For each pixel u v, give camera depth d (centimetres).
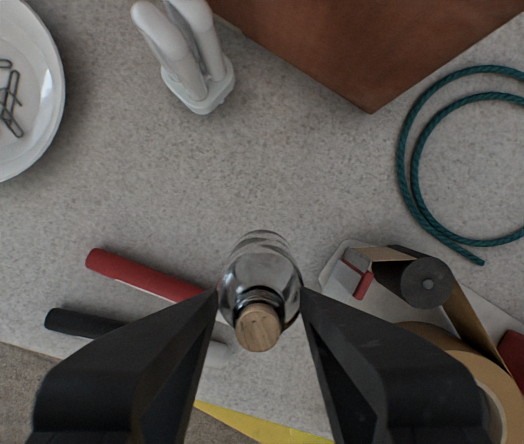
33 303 24.6
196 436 105.9
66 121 23.1
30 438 6.5
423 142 23.5
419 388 6.7
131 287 24.6
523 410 21.0
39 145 21.4
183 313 10.7
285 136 23.7
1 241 24.0
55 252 24.2
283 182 24.0
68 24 22.4
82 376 6.9
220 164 23.8
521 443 21.2
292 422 26.2
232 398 25.8
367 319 10.0
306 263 24.8
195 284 24.7
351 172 24.1
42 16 22.3
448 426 6.7
